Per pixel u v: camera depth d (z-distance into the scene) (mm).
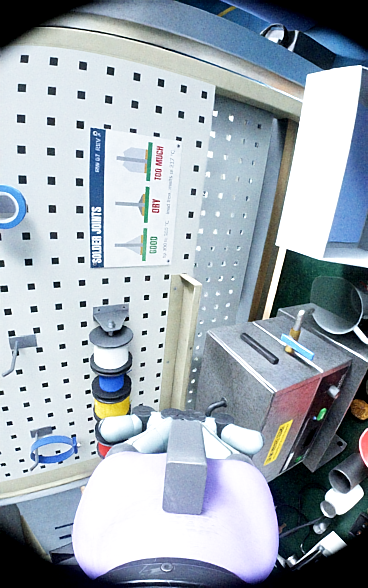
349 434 552
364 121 382
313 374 369
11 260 366
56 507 4306
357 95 284
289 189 399
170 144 408
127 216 421
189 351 517
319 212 359
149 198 426
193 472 84
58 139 337
